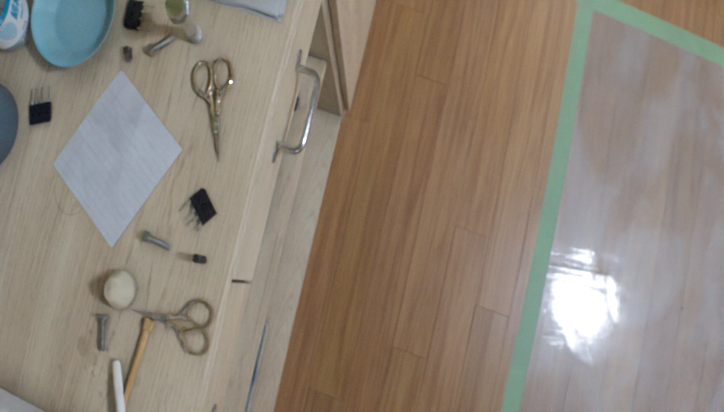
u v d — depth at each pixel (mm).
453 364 1287
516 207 1328
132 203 545
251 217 577
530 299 1302
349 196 1334
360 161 1344
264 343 1230
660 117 1351
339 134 1352
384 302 1305
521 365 1284
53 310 534
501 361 1287
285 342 1231
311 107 619
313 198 1267
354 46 1118
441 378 1283
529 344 1290
